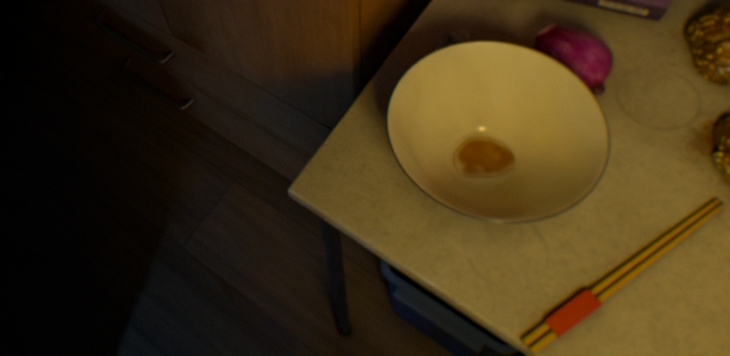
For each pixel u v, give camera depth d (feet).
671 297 2.011
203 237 4.965
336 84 3.143
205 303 4.708
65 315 4.906
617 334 1.995
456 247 2.232
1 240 5.357
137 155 5.466
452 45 2.320
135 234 5.108
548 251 2.159
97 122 5.731
